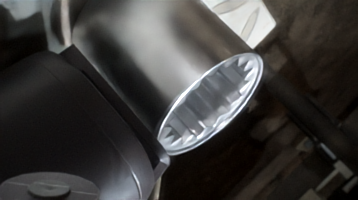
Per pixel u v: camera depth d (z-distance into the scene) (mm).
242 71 217
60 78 184
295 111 1894
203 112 229
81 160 175
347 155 1810
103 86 196
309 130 1888
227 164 3177
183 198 3104
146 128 195
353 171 1808
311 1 2535
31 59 189
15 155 170
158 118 197
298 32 2654
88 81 186
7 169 168
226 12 276
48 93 180
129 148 182
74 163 174
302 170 2361
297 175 2362
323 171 2336
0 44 199
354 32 3078
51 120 177
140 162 184
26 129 174
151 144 193
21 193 95
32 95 179
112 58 206
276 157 3621
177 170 2818
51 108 178
